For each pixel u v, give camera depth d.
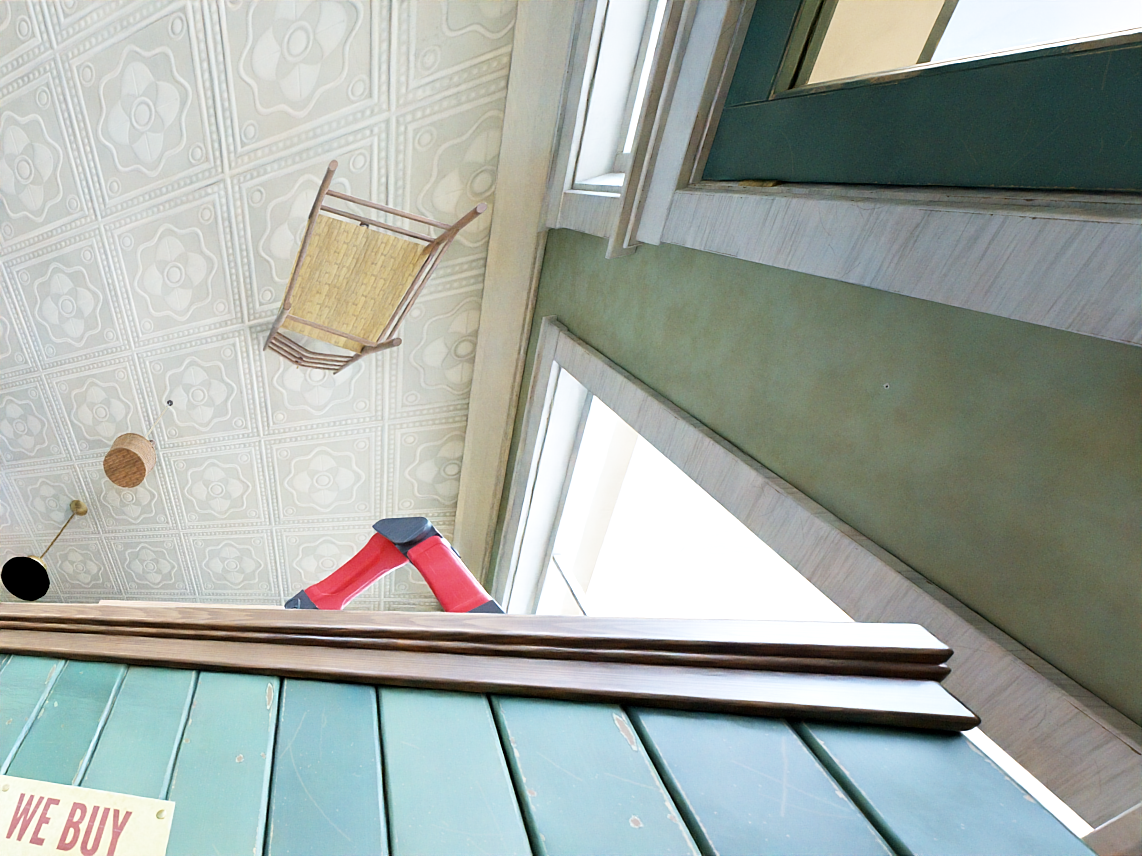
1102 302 0.444
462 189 1.801
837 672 0.343
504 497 2.181
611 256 1.188
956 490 0.572
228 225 2.110
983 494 0.548
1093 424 0.466
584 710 0.383
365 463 2.548
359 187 1.893
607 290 1.297
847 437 0.693
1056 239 0.471
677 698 0.360
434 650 0.449
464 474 2.394
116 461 2.104
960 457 0.567
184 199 2.106
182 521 3.186
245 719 0.462
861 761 0.312
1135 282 0.426
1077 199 0.472
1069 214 0.465
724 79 0.894
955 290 0.550
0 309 2.702
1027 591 0.515
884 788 0.298
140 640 0.574
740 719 0.349
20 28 1.940
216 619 0.538
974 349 0.551
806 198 0.723
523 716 0.392
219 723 0.467
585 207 1.356
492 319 1.973
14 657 0.636
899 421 0.628
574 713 0.383
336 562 2.982
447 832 0.344
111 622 0.594
